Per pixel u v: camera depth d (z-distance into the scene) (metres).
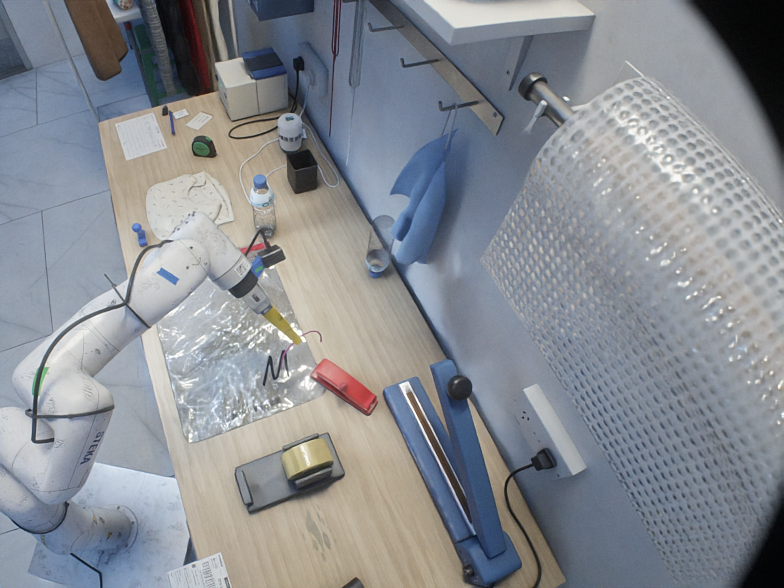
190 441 0.972
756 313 0.251
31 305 1.980
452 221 0.888
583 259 0.365
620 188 0.317
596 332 0.378
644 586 0.643
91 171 2.382
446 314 1.046
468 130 0.739
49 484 0.543
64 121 2.592
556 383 0.738
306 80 1.254
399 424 0.969
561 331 0.423
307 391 1.029
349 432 0.987
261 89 1.394
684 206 0.283
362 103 1.092
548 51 0.521
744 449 0.262
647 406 0.344
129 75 2.810
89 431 0.553
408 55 0.824
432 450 0.919
